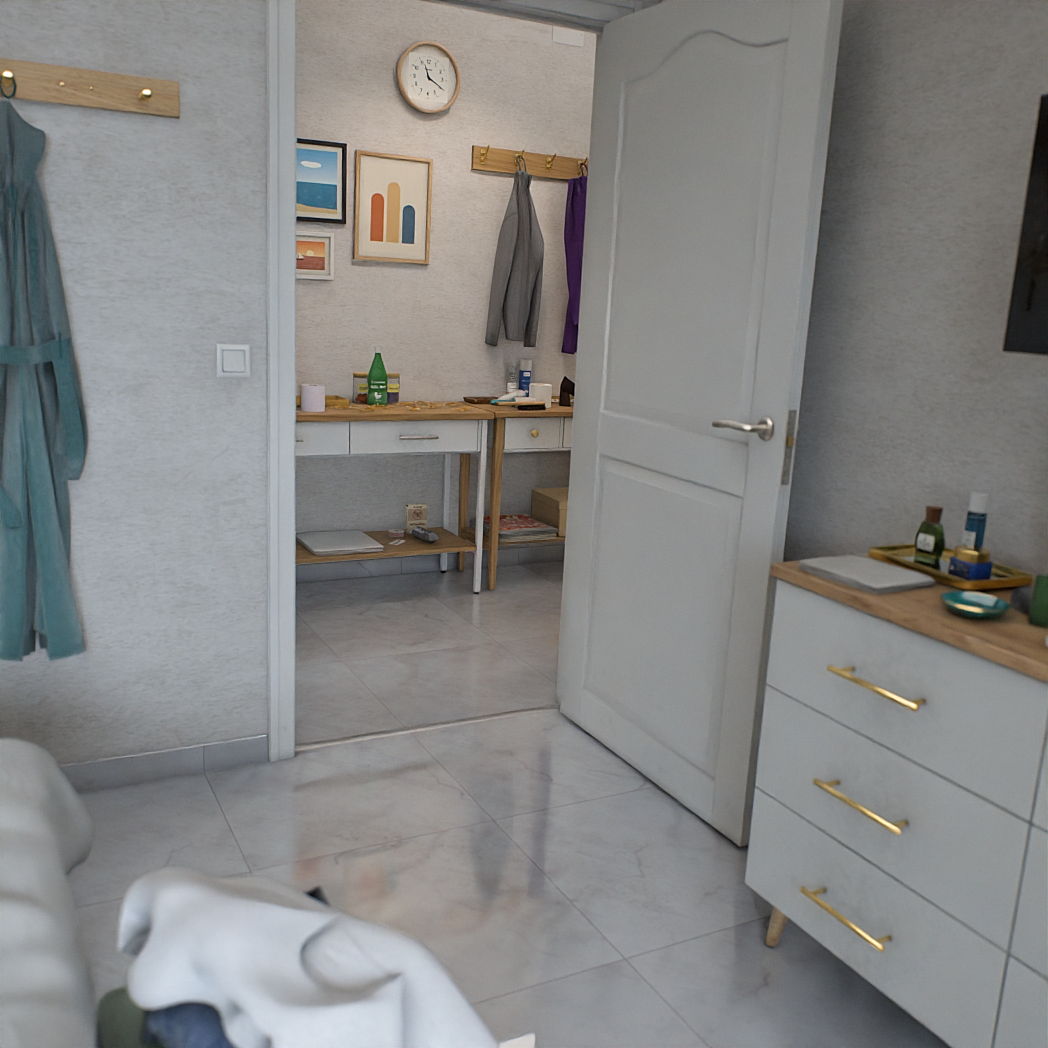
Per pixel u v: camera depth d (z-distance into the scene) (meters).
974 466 2.124
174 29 2.399
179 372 2.568
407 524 4.670
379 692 3.423
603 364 2.982
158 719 2.732
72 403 2.327
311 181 4.263
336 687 3.446
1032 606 1.694
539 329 4.906
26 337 2.254
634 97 2.771
